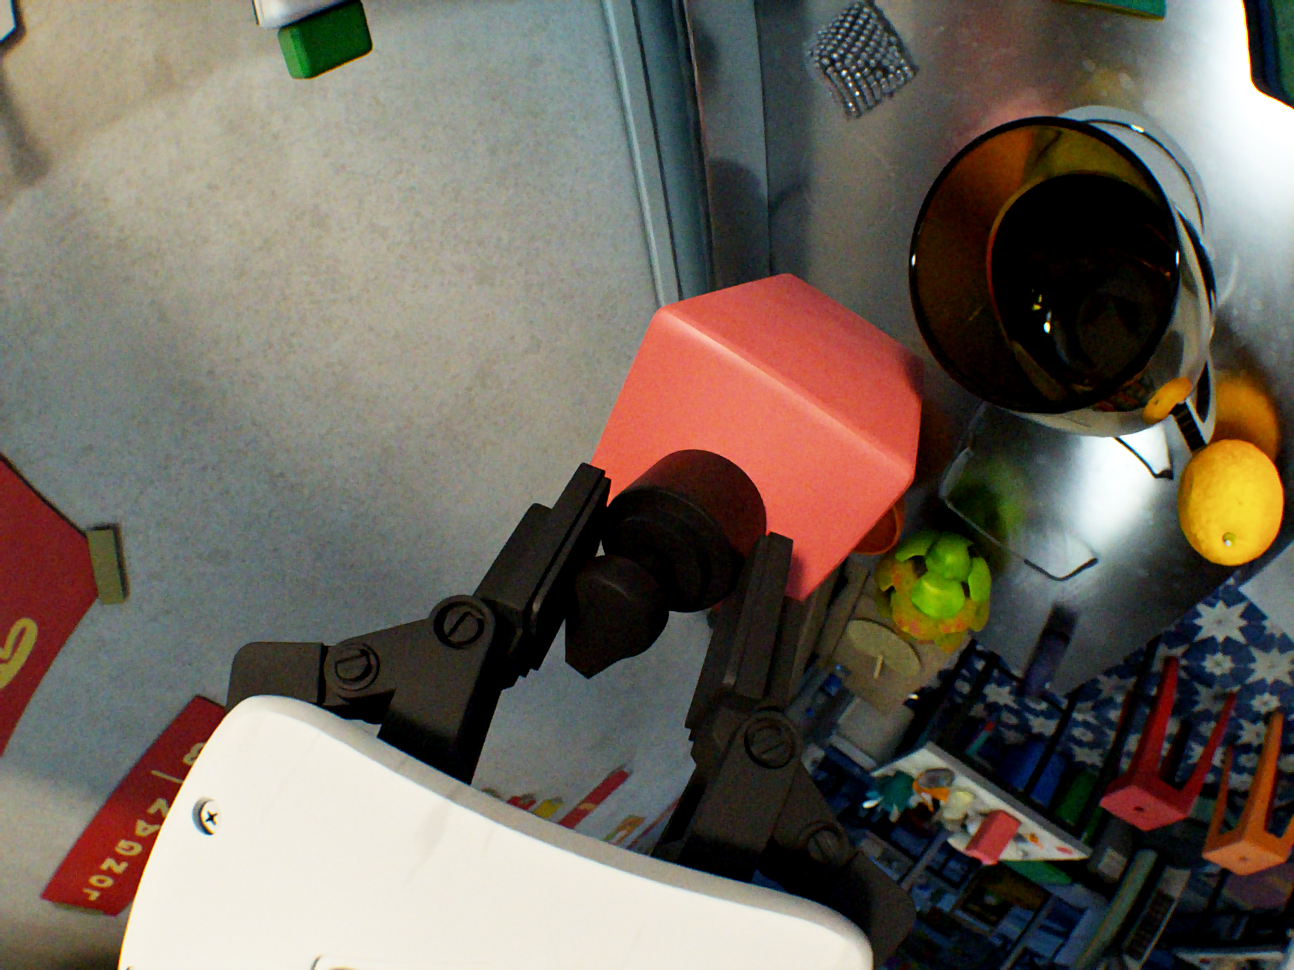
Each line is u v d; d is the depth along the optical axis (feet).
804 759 6.884
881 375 0.525
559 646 1.566
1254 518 0.450
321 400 0.674
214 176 0.398
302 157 0.471
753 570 0.337
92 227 0.300
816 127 0.847
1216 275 0.443
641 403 0.462
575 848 0.173
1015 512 1.110
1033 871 5.106
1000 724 6.790
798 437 0.405
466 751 0.289
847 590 4.767
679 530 0.360
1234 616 2.630
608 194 0.859
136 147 0.295
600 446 0.515
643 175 0.864
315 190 0.510
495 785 1.767
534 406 1.010
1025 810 2.920
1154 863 3.618
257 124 0.401
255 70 0.355
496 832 0.168
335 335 0.643
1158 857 3.649
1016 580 1.237
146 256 0.378
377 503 0.841
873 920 0.211
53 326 0.307
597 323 1.016
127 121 0.266
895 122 0.728
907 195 0.822
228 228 0.448
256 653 0.250
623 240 0.945
